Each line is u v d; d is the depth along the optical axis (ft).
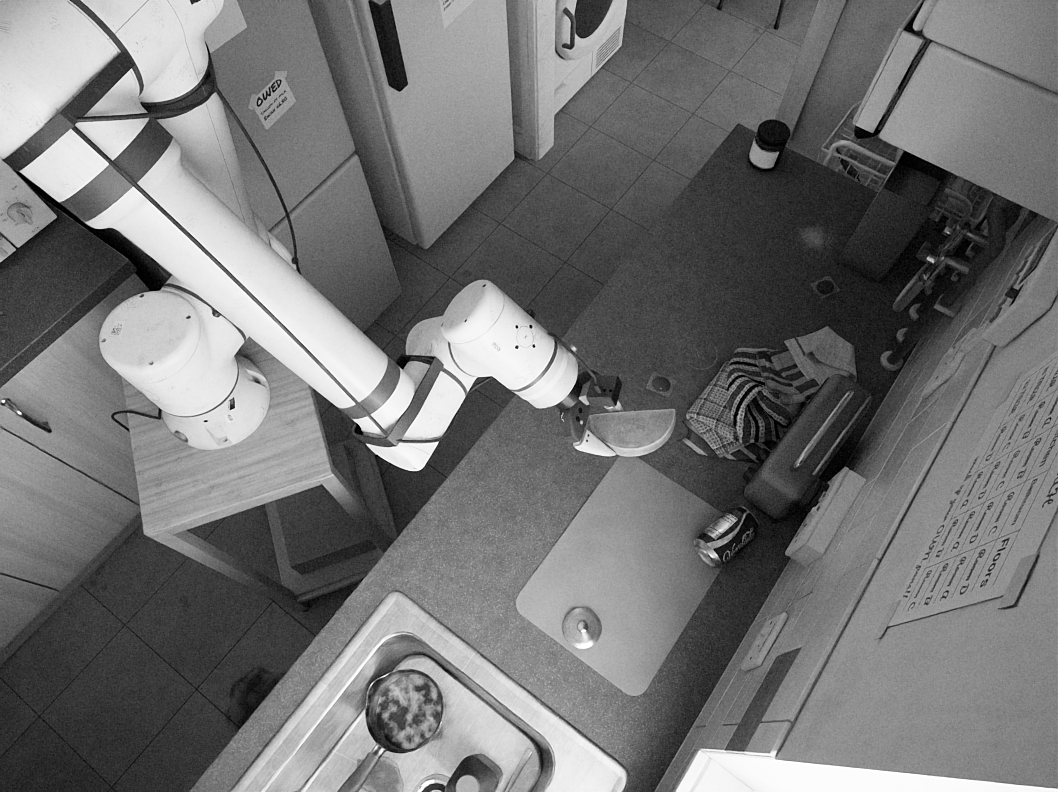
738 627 4.106
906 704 1.677
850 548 3.026
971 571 1.778
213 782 3.787
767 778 2.746
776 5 10.643
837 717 2.039
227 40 4.714
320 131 5.859
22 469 5.526
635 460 4.515
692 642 4.072
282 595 6.324
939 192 4.587
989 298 3.552
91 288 5.057
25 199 4.990
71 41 2.150
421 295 8.569
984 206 5.440
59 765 6.509
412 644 4.325
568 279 8.661
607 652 4.042
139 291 5.515
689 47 10.287
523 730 4.364
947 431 2.783
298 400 4.669
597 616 4.107
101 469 6.220
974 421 2.580
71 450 5.824
